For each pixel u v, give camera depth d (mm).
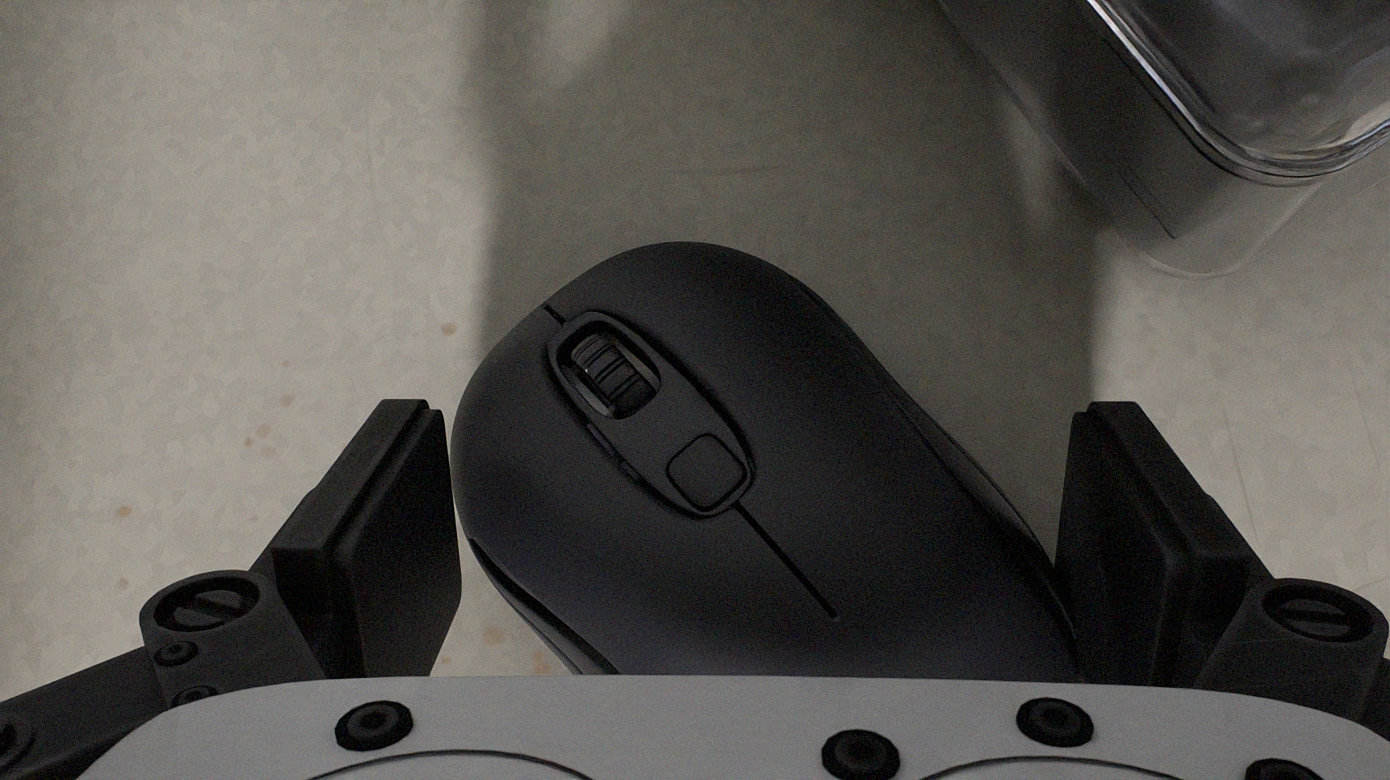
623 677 88
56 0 210
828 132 192
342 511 121
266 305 190
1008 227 185
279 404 185
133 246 195
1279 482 170
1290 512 169
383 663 127
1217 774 76
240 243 194
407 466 135
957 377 178
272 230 194
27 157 202
